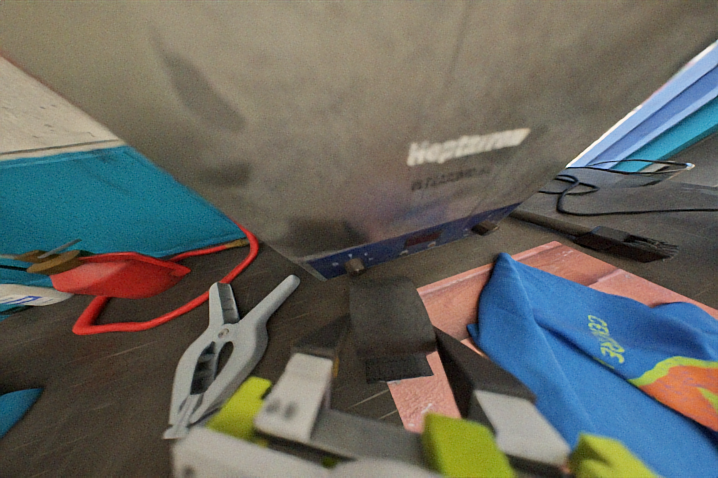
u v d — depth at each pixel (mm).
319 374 69
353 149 71
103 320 212
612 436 102
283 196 80
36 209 211
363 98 56
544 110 86
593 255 214
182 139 50
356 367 145
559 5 52
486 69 61
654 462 93
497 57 58
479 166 109
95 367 167
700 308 146
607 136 919
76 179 198
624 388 117
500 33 53
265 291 222
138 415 134
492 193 148
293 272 245
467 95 66
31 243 243
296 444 51
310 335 93
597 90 85
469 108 71
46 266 163
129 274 202
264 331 168
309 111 54
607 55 71
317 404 60
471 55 55
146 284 219
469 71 59
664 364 110
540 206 318
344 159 73
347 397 130
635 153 886
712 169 833
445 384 130
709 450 94
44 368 171
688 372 106
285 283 193
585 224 264
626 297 160
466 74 60
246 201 76
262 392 70
